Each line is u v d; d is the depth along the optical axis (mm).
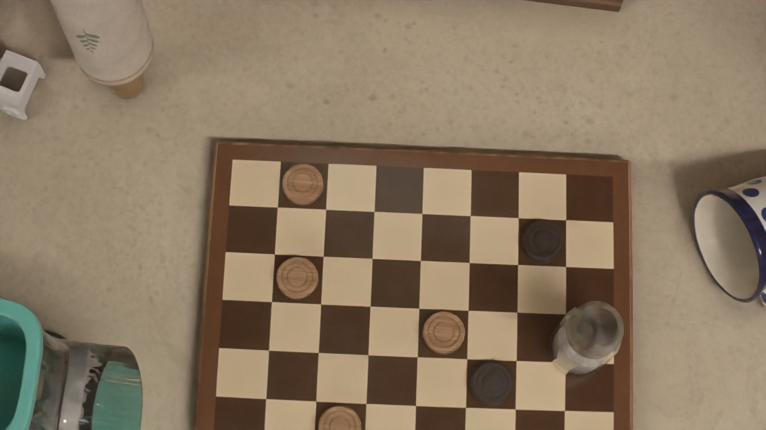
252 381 880
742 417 893
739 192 870
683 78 965
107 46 826
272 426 872
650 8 981
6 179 933
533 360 888
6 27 968
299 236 910
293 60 963
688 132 953
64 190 931
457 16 976
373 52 966
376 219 914
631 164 945
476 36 971
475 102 956
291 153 927
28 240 920
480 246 910
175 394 891
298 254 906
